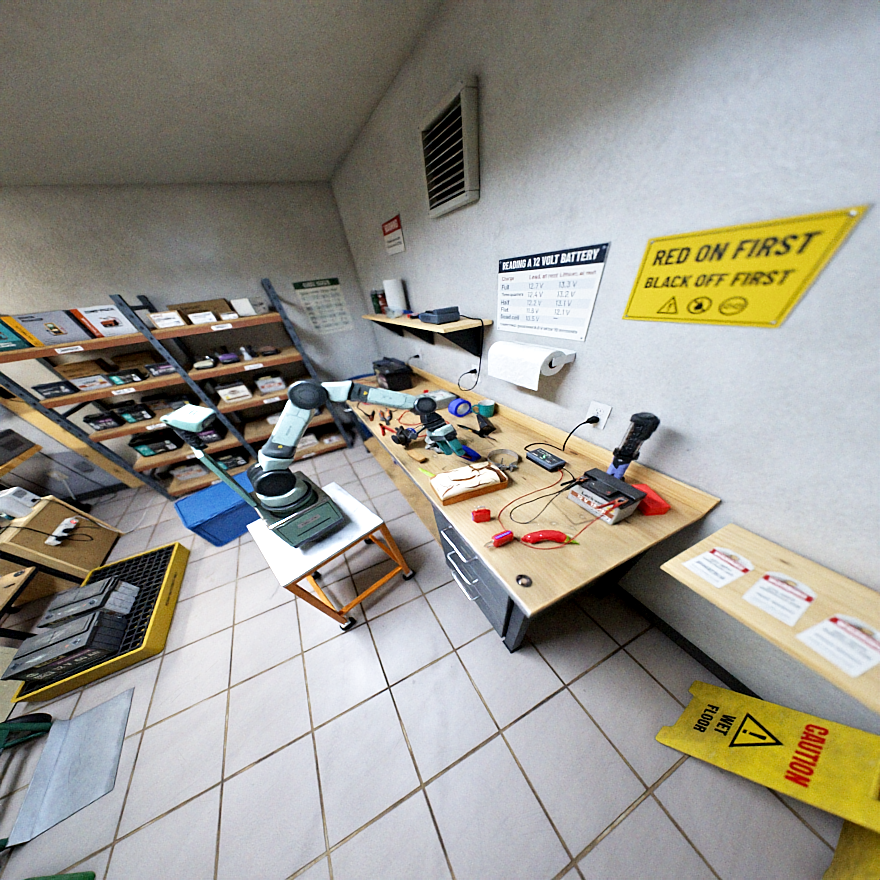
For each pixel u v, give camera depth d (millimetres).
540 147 714
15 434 1884
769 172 450
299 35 797
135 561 1686
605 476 788
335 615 1185
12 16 656
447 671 1141
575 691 1045
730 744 764
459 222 1071
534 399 1179
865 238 408
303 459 2713
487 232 981
